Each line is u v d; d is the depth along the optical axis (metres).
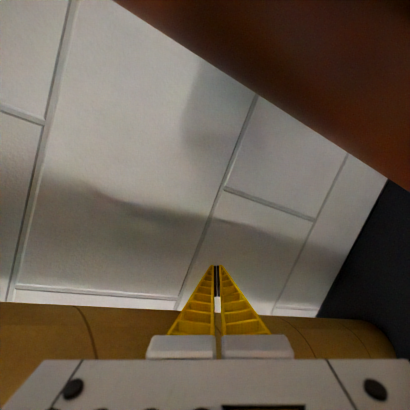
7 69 0.171
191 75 0.220
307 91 0.124
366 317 0.368
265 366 0.080
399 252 0.351
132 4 0.099
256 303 0.364
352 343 0.289
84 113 0.198
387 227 0.372
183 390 0.073
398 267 0.347
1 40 0.165
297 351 0.236
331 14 0.094
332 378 0.075
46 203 0.209
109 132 0.210
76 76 0.188
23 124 0.185
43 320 0.151
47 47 0.176
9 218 0.202
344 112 0.135
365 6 0.095
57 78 0.184
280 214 0.322
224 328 0.111
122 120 0.211
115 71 0.197
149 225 0.253
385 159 0.176
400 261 0.347
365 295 0.377
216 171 0.263
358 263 0.397
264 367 0.080
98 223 0.232
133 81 0.204
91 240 0.235
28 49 0.172
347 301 0.398
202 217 0.276
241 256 0.320
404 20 0.103
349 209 0.376
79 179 0.213
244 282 0.338
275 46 0.103
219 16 0.094
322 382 0.074
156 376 0.078
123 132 0.214
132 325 0.175
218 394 0.071
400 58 0.112
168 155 0.237
